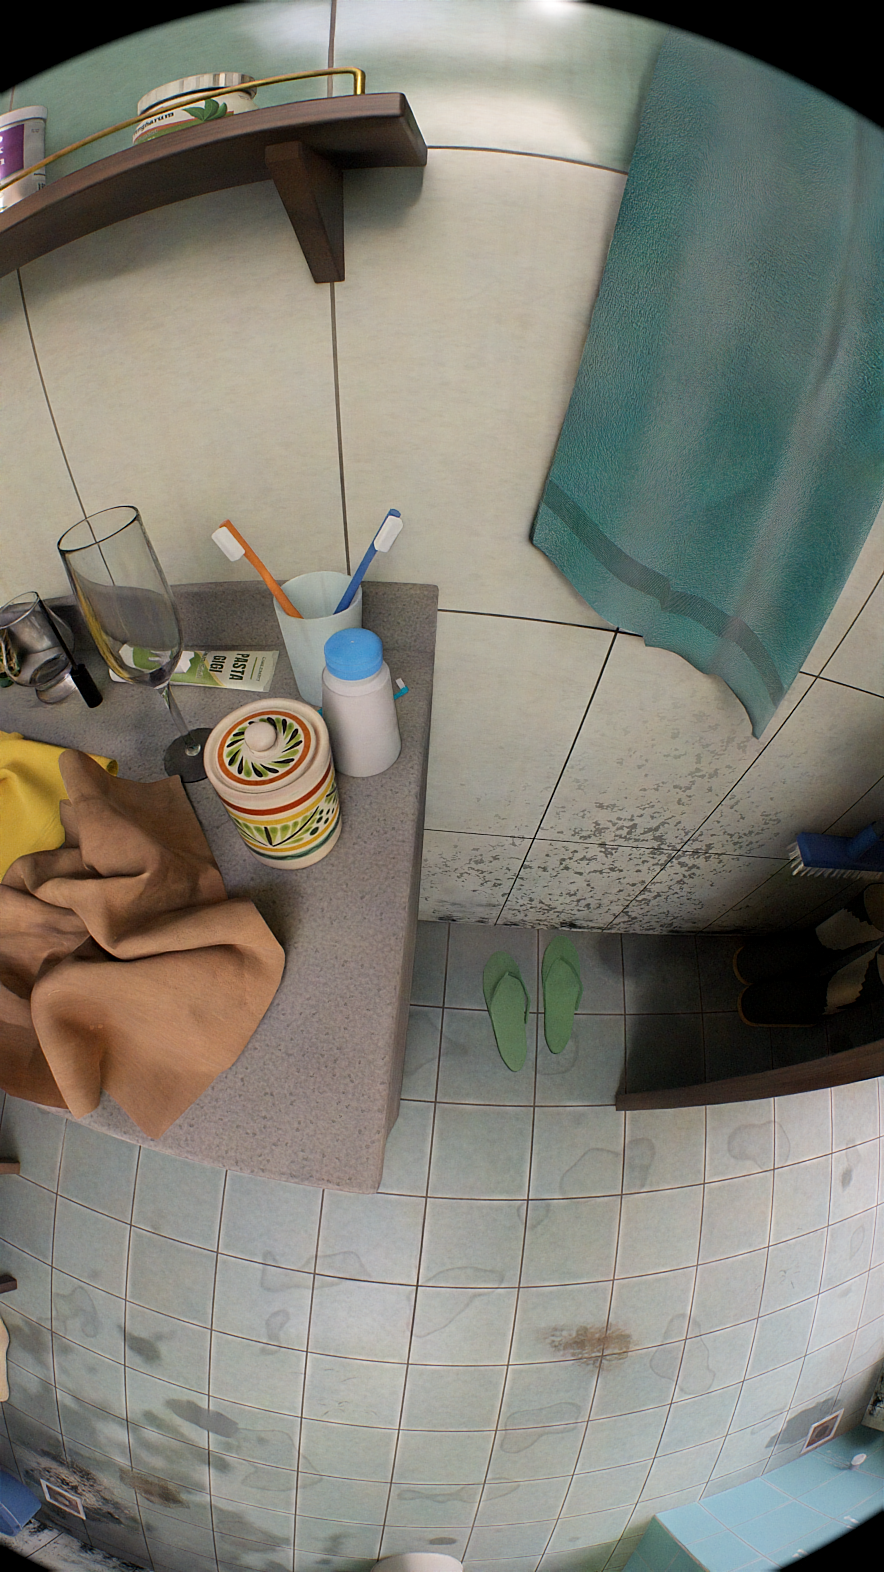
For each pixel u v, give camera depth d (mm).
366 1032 300
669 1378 541
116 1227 732
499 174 126
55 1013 233
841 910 867
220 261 182
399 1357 627
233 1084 279
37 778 380
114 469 324
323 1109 274
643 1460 392
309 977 318
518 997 1030
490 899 1002
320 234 151
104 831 275
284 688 450
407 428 305
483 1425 518
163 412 285
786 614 334
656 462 258
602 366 215
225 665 450
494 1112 917
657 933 1110
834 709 469
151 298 198
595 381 226
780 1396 419
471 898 1005
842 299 111
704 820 697
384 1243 771
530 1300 697
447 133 98
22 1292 582
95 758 392
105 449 306
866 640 379
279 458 328
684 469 265
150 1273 686
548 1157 865
